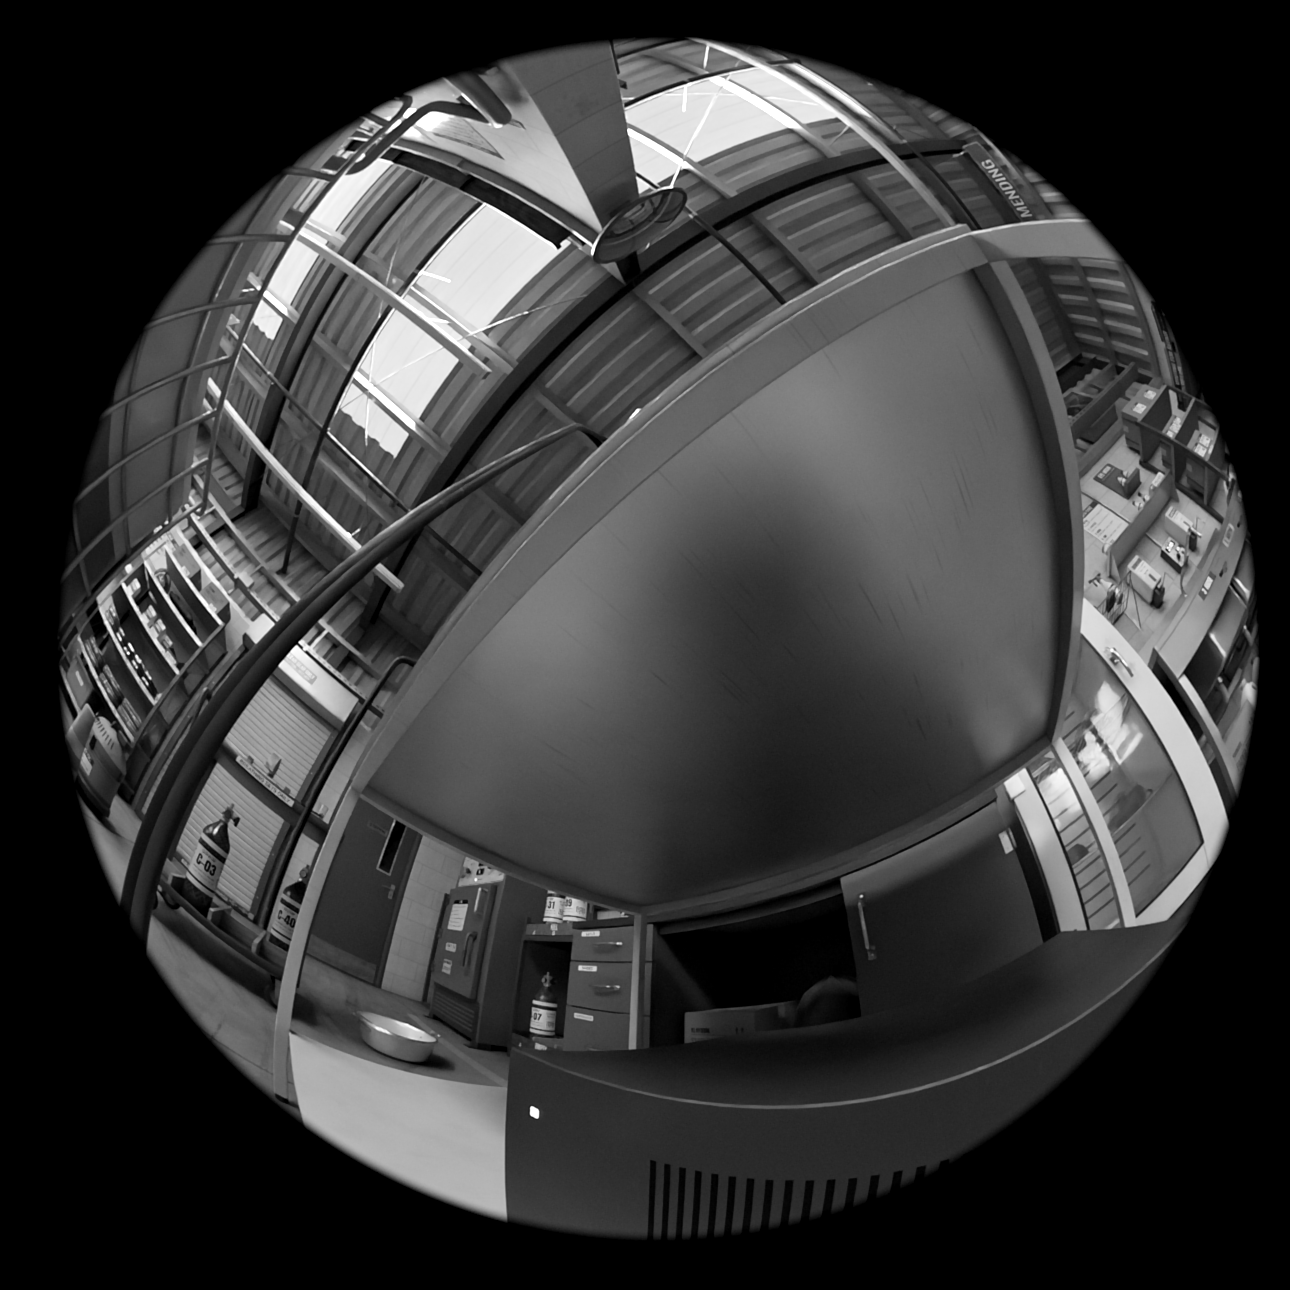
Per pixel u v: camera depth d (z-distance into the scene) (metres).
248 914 1.027
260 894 1.250
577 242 1.189
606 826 0.650
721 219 1.423
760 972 1.260
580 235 0.926
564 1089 0.114
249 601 2.458
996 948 0.400
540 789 0.576
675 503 0.301
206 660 1.600
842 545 0.317
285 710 2.358
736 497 0.296
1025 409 0.201
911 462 0.262
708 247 1.852
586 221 0.830
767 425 0.258
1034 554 0.296
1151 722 0.346
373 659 3.664
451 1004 1.392
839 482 0.281
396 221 1.264
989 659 0.396
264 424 2.016
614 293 1.836
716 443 0.270
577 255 1.876
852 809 0.624
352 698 2.909
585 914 1.790
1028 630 0.363
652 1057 0.188
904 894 0.688
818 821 0.647
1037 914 0.513
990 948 0.413
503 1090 0.347
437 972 1.643
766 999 1.131
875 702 0.441
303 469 2.758
